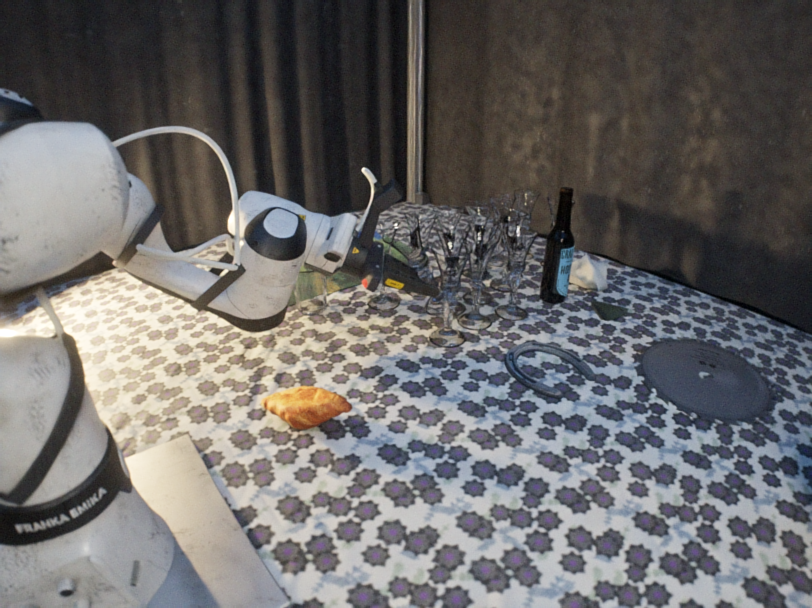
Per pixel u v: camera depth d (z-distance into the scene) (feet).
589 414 1.958
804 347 2.384
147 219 1.849
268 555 1.330
